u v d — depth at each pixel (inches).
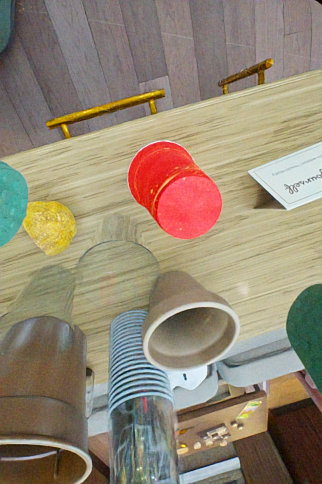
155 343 10.86
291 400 101.58
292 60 36.88
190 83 36.26
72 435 8.54
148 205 7.09
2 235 2.47
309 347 2.53
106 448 95.43
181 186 5.89
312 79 8.98
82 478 9.56
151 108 12.16
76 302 12.62
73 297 10.12
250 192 11.01
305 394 100.86
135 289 12.83
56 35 30.96
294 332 2.83
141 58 33.69
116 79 34.46
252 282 14.06
